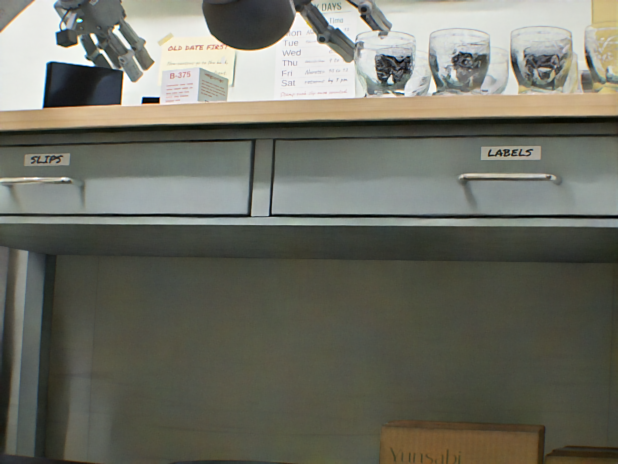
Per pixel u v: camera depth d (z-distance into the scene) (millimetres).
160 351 2107
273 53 2117
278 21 1194
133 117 1495
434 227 1405
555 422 1877
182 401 2082
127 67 1699
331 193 1434
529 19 1979
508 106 1347
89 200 1535
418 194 1400
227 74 2136
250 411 2040
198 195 1488
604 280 1884
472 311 1944
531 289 1919
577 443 1861
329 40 1516
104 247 1911
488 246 1623
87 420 2135
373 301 1999
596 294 1885
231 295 2079
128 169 1523
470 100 1362
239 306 2072
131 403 2112
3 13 1491
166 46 2185
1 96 2287
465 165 1387
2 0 1490
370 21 1486
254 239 1657
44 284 2119
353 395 1987
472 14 2012
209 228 1526
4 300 2171
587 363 1874
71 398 2151
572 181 1345
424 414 1946
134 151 1524
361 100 1404
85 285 2172
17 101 2273
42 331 2112
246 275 2076
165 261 2128
